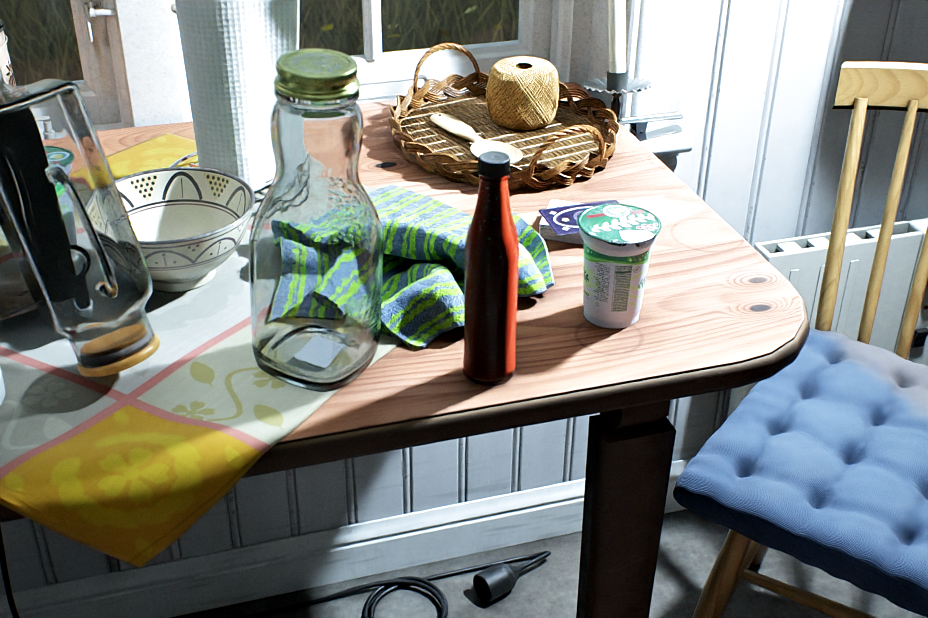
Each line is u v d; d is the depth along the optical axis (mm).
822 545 1220
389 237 1127
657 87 1552
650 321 1086
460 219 1242
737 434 1346
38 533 1640
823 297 1526
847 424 1359
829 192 1750
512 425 985
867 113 1696
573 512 1914
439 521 1838
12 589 1675
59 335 1054
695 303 1114
